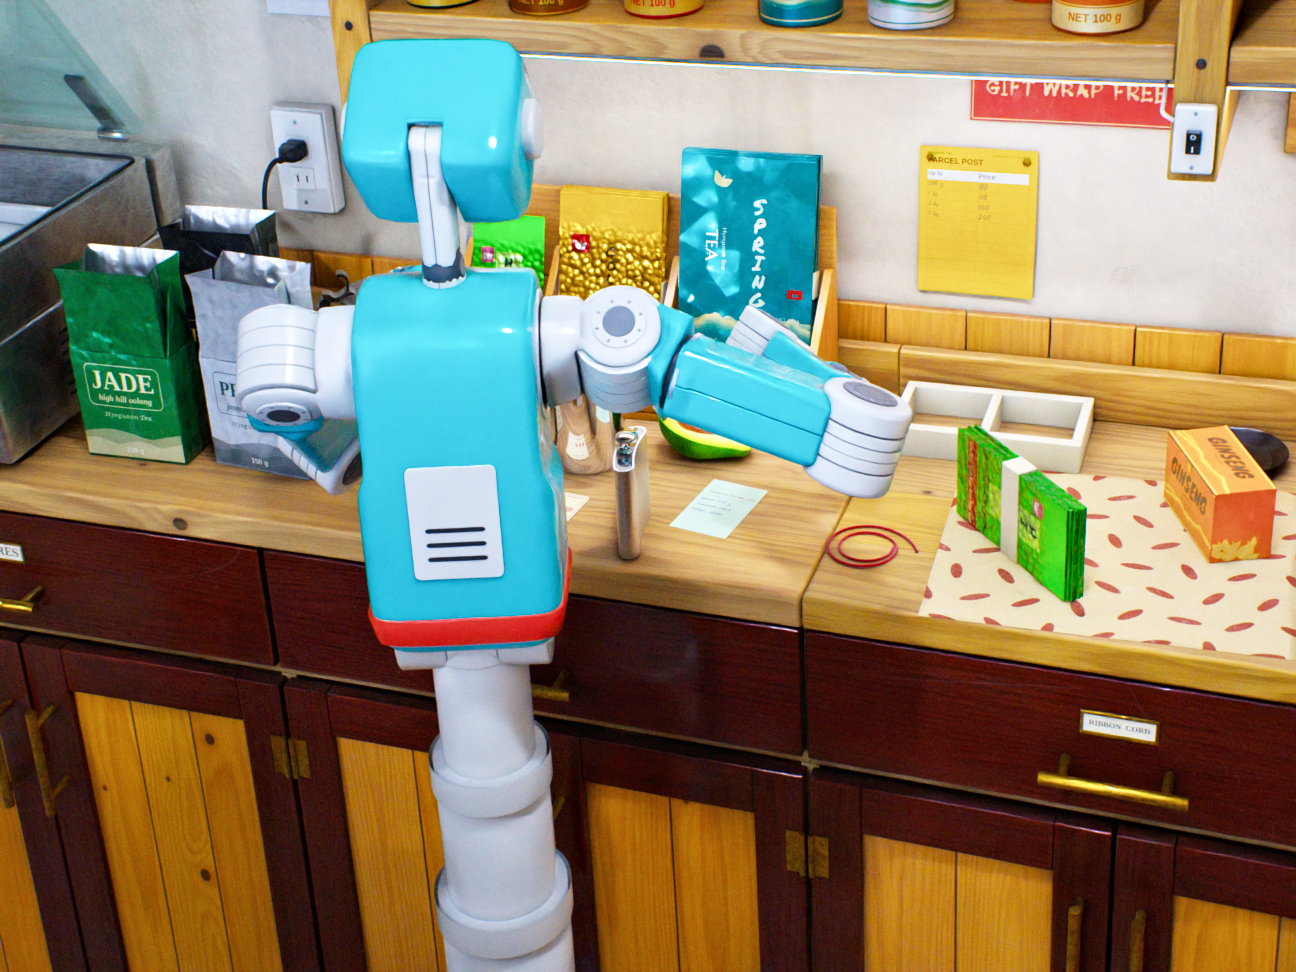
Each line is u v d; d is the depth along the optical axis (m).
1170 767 1.851
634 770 2.082
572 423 2.125
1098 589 1.894
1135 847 1.903
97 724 2.349
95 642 2.865
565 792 2.129
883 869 2.031
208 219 2.304
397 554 1.701
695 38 1.955
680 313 1.686
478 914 1.884
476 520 1.683
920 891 2.027
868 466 1.652
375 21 2.073
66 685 2.327
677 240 2.265
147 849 2.412
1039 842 1.940
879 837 2.016
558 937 1.917
